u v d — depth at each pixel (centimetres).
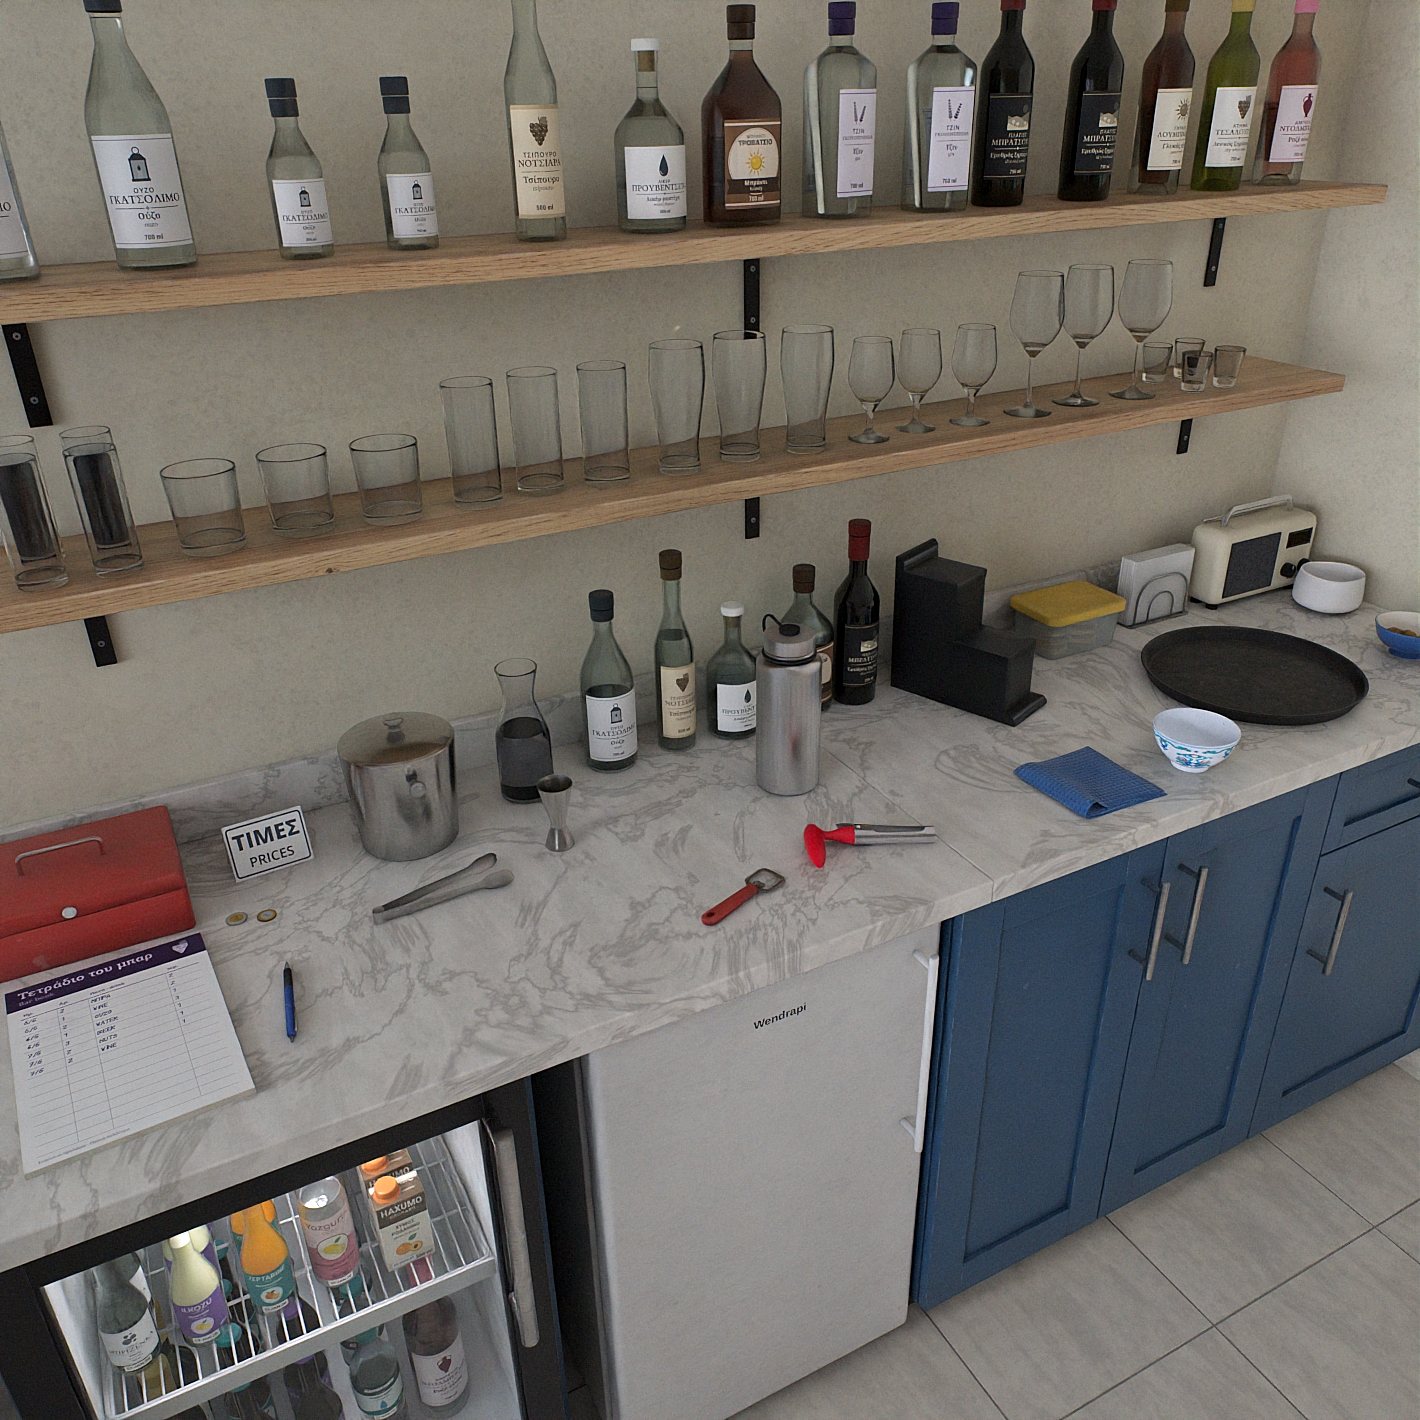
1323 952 206.5
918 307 185.9
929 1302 189.9
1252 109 181.9
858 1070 160.7
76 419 138.3
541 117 134.8
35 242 129.7
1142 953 178.2
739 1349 173.9
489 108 145.6
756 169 148.7
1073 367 205.5
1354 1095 240.3
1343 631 217.6
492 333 156.7
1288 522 226.3
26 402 134.7
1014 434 176.2
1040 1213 196.7
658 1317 161.8
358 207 143.2
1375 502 224.0
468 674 174.9
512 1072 126.5
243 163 135.9
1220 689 197.0
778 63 160.1
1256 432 233.9
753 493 159.1
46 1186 111.7
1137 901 172.1
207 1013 131.3
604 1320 162.8
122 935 142.0
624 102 152.8
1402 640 203.1
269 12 131.3
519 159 136.9
